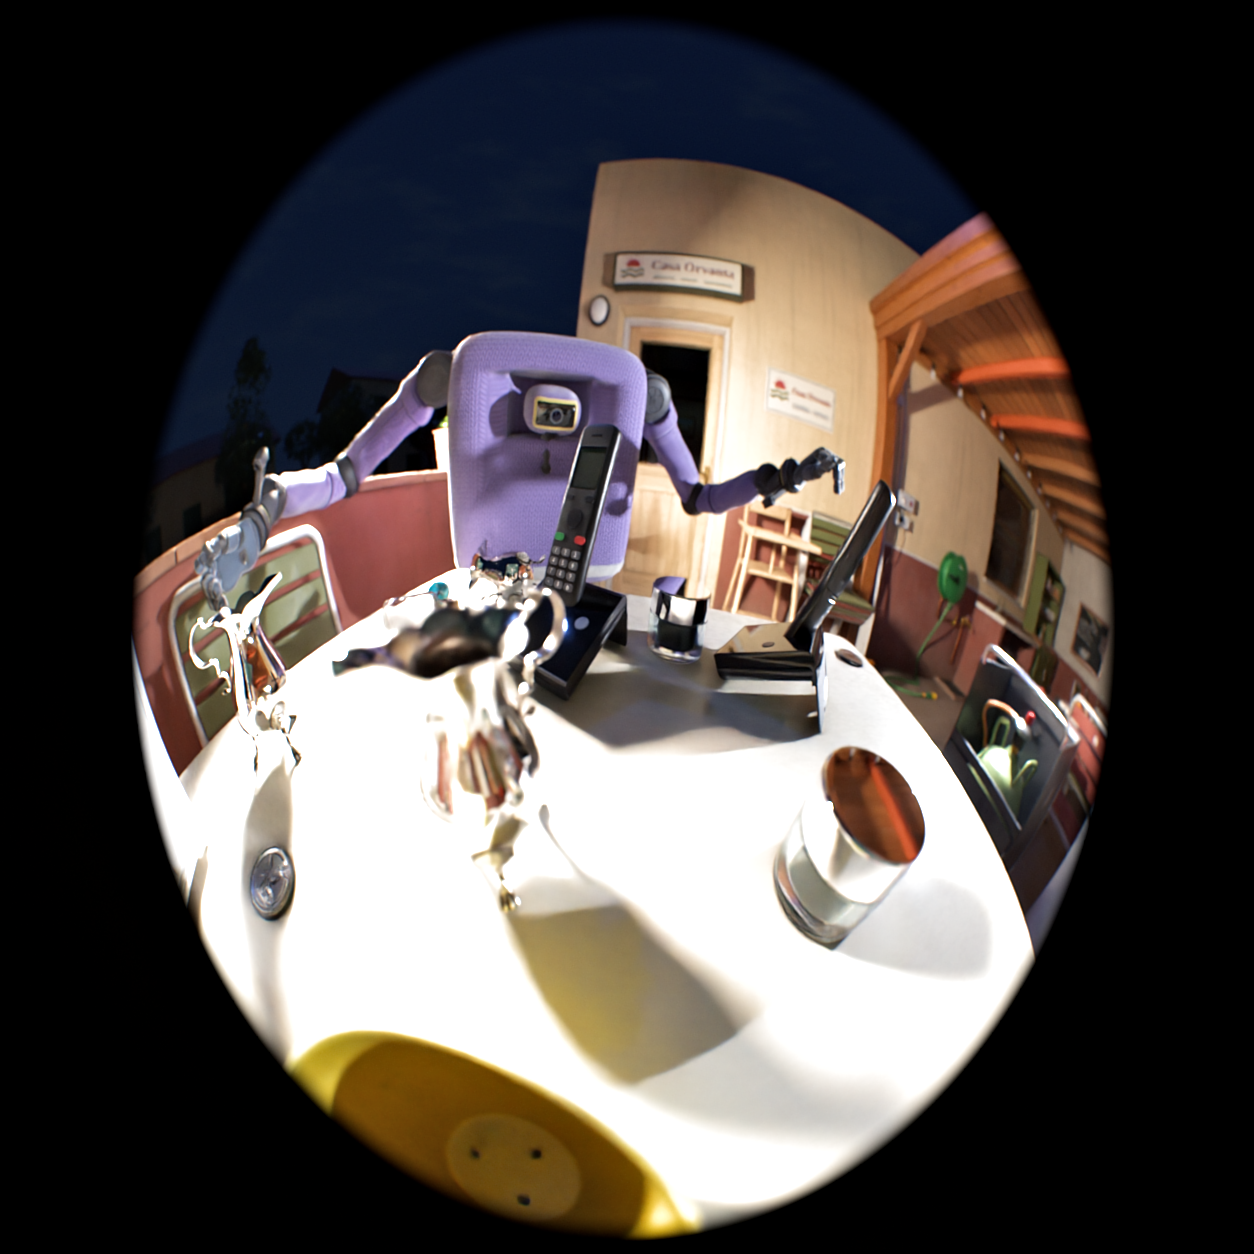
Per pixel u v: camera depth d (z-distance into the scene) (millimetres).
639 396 511
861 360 1386
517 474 520
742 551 1983
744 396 1759
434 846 123
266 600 343
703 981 87
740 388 1747
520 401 520
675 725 237
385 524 737
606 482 279
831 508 1847
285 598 347
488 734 96
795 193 933
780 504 1942
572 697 255
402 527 815
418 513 879
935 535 1593
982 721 458
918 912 78
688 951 100
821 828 98
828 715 256
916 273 539
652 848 147
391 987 55
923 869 100
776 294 1410
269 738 117
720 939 103
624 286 1576
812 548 1368
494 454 488
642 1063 57
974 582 1524
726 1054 57
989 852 72
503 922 102
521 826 104
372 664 71
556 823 154
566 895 120
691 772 197
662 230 1394
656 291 1598
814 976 77
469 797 89
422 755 90
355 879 87
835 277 1185
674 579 344
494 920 101
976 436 1095
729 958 95
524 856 133
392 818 126
